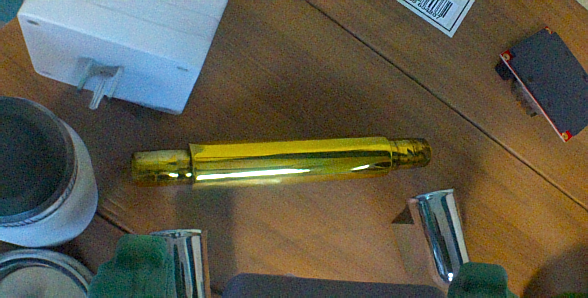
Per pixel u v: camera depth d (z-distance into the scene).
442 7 0.369
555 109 0.359
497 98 0.365
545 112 0.358
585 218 0.364
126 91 0.249
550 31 0.386
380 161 0.286
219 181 0.251
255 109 0.292
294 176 0.268
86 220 0.213
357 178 0.288
